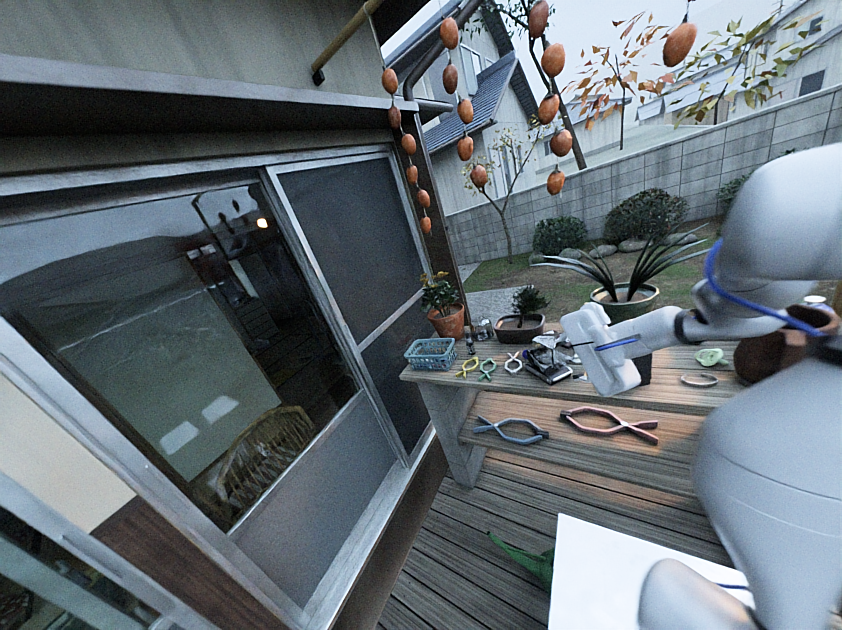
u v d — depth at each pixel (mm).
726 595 284
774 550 214
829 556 199
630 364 567
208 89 672
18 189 580
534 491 1334
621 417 1110
